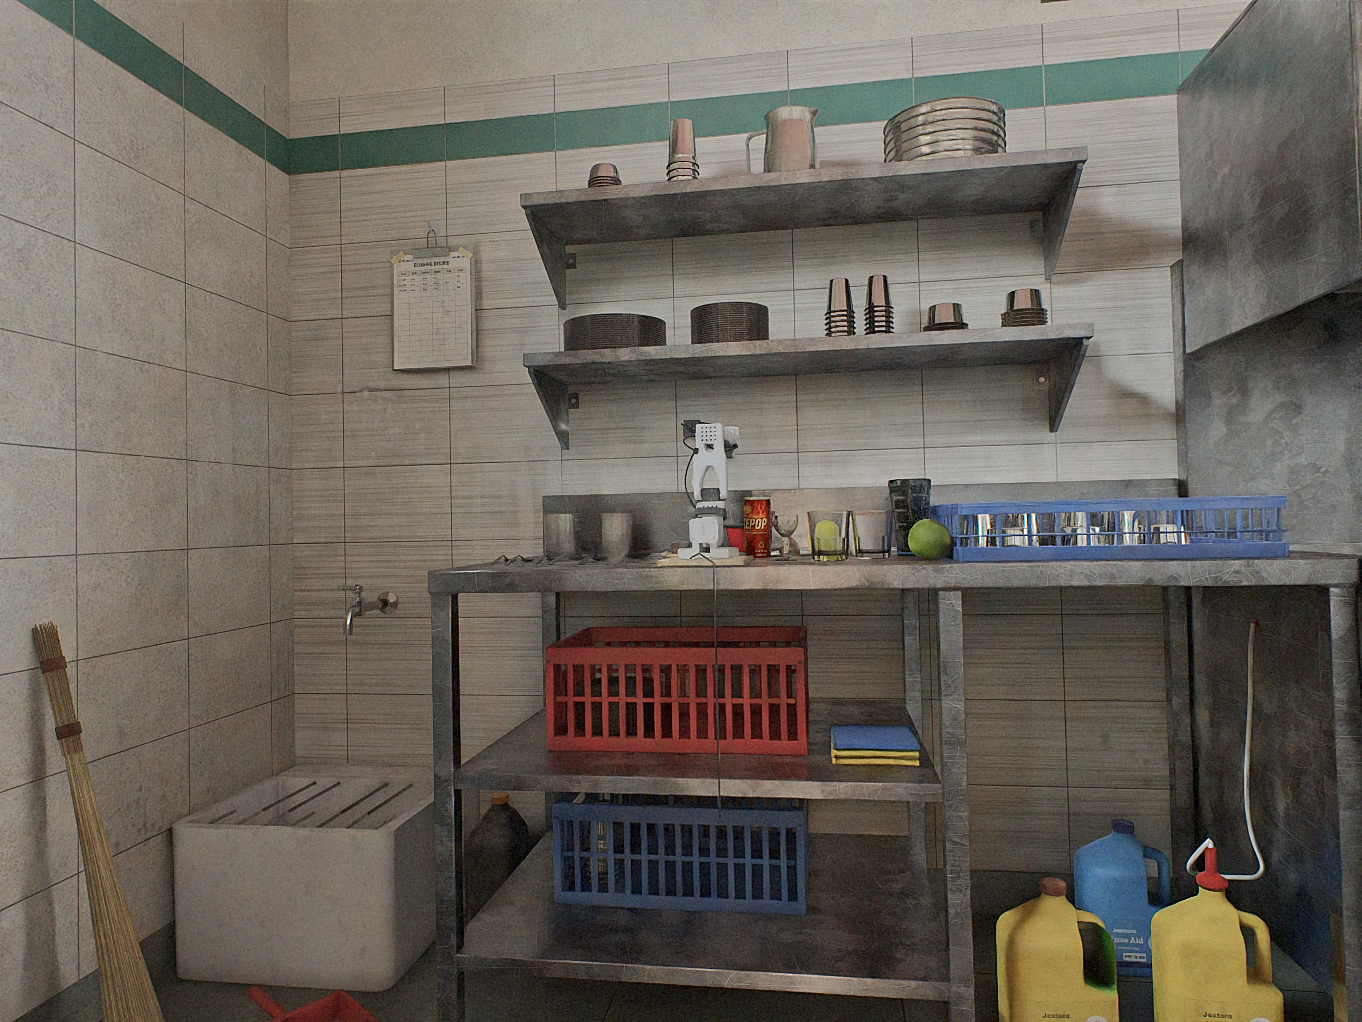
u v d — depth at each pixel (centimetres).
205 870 184.3
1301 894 153.9
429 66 234.9
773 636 195.5
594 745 169.4
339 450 236.0
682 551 158.6
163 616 190.2
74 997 165.1
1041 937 149.8
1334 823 135.9
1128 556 142.6
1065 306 207.7
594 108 227.0
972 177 187.0
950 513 154.8
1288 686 156.4
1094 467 206.0
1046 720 206.4
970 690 209.2
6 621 153.5
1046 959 148.9
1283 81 153.4
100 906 153.4
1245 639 171.8
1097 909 179.4
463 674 229.2
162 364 191.9
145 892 183.1
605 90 226.6
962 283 211.6
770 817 169.8
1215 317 181.8
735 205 200.5
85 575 170.3
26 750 156.7
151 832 185.2
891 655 212.3
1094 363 206.5
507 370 229.1
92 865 154.3
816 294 217.0
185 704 196.0
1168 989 151.1
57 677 157.1
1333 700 135.4
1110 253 206.4
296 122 240.1
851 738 159.5
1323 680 137.9
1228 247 175.3
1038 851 206.1
